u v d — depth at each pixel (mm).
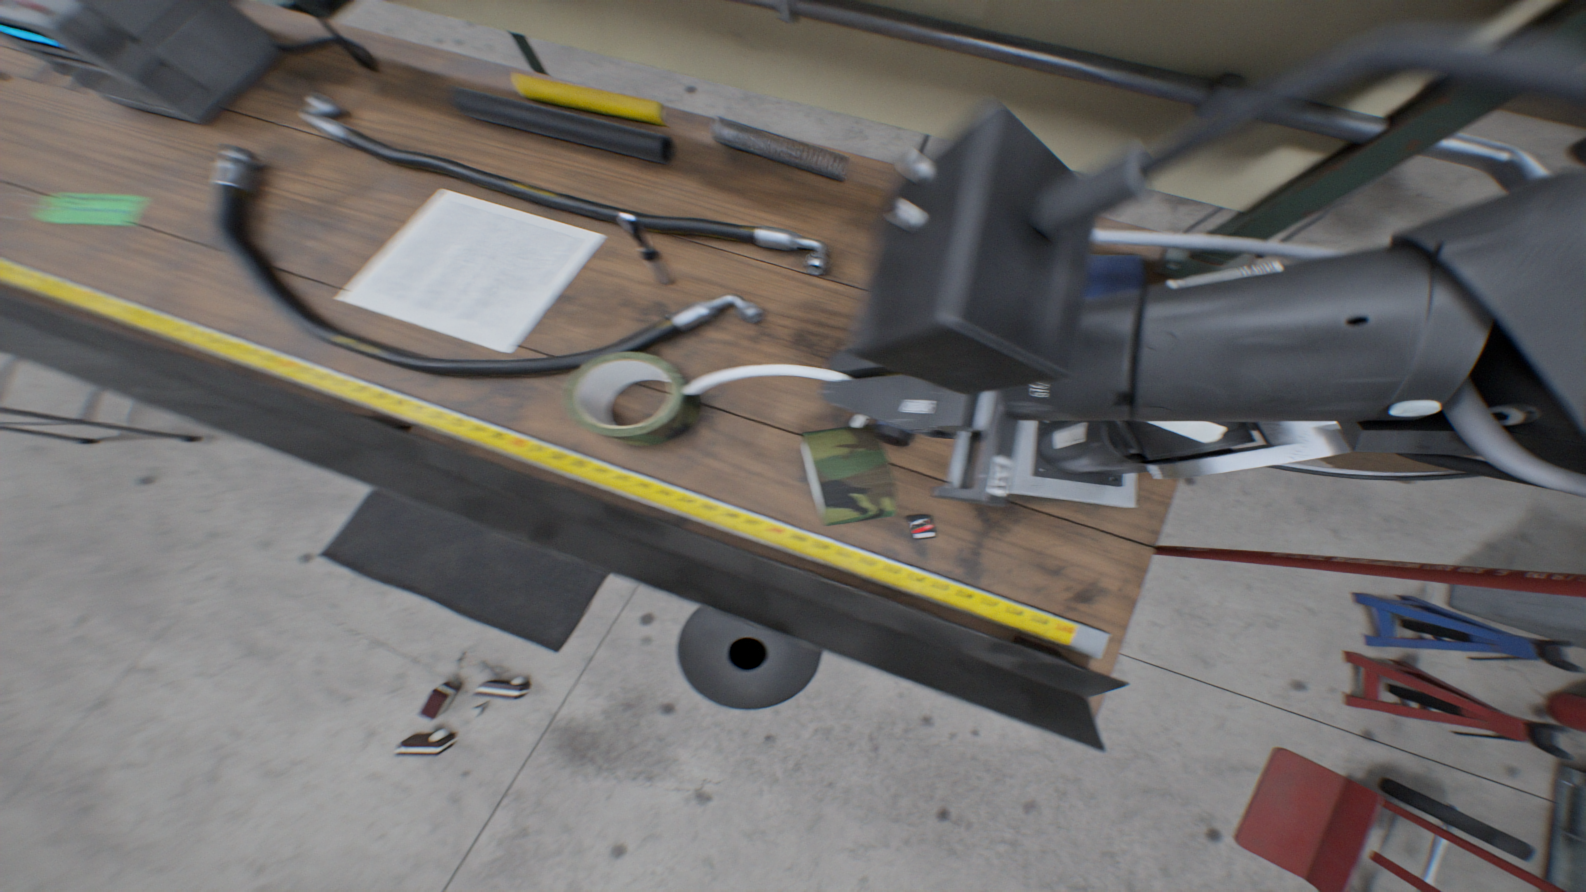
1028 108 395
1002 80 380
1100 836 1076
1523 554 1245
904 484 416
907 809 1094
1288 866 1053
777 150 524
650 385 445
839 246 488
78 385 1414
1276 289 97
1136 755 1121
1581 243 69
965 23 348
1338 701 1151
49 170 523
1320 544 1257
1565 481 83
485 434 426
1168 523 1275
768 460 423
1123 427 300
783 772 1117
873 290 98
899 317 85
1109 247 485
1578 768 1107
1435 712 1021
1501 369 89
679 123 536
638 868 1066
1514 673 1165
